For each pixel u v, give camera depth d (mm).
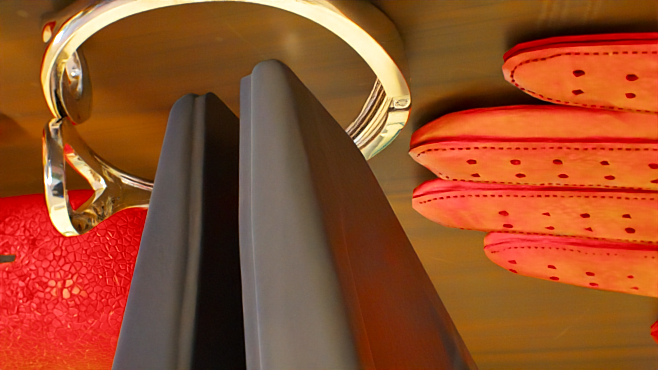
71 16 213
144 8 210
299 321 83
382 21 223
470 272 321
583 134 248
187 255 92
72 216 224
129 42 250
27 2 243
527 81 232
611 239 279
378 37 220
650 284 290
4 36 254
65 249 281
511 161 258
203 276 91
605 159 252
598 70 226
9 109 281
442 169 265
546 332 349
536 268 297
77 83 250
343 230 91
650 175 254
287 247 87
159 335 88
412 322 97
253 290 87
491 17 226
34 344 287
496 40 232
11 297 284
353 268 91
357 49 221
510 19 226
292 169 91
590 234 279
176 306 89
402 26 232
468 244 308
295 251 87
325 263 85
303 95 99
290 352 82
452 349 101
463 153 258
